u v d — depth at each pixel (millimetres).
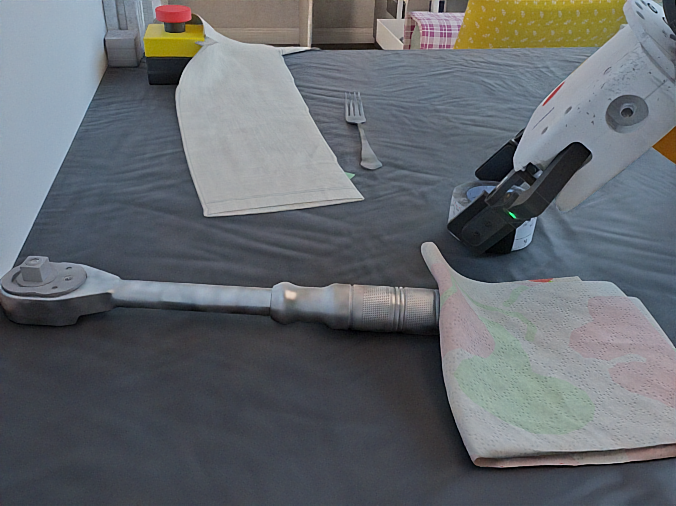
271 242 457
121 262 428
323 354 356
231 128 637
